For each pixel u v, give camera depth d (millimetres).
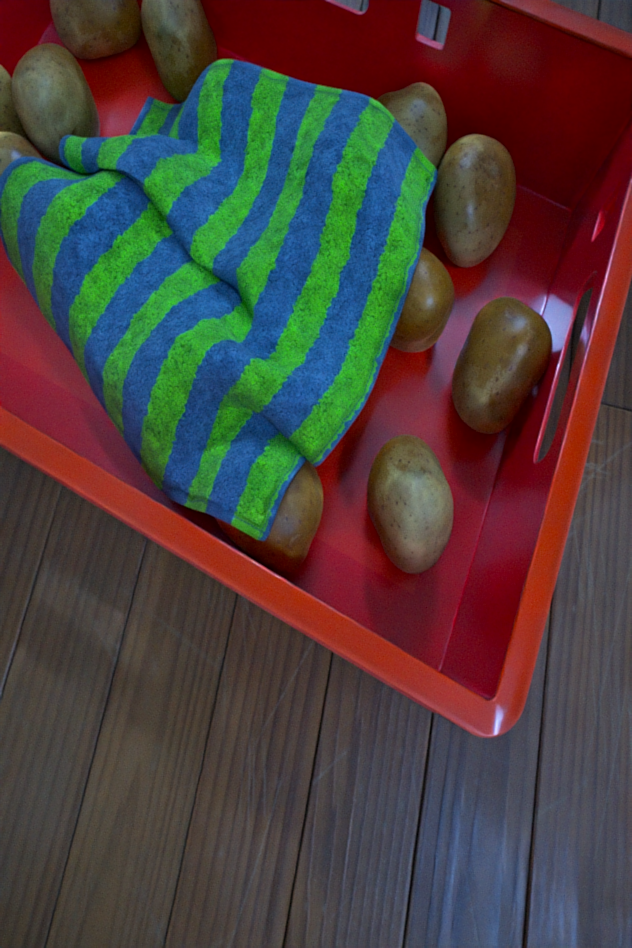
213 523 422
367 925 363
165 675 401
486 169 419
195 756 388
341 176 386
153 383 371
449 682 279
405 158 423
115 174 404
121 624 410
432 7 544
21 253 423
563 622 406
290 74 515
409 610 406
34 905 368
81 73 465
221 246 405
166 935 367
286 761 387
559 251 472
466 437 436
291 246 387
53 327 438
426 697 277
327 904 366
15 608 414
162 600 414
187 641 406
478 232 426
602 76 388
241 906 366
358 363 391
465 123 467
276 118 432
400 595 408
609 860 370
